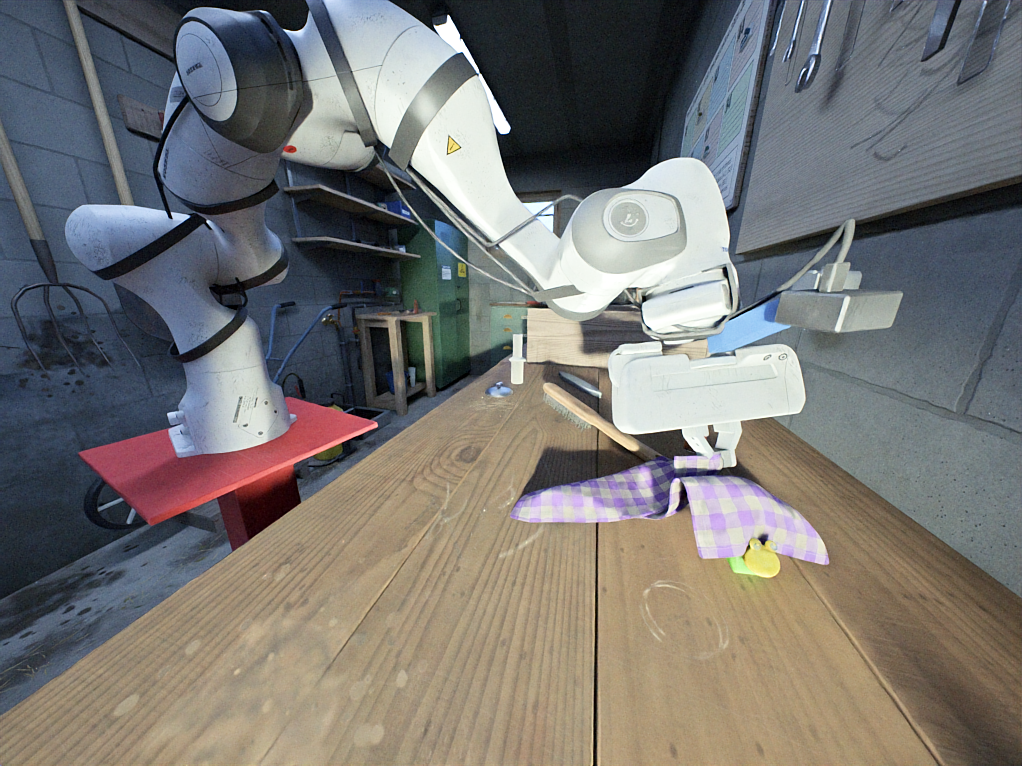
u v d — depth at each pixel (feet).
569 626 0.754
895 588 0.865
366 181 8.823
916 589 0.863
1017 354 0.912
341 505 1.164
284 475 2.077
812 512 1.161
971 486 0.993
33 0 3.638
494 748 0.552
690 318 0.929
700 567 0.920
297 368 7.243
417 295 10.690
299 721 0.582
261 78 0.918
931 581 0.888
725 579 0.883
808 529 0.916
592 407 2.182
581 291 1.134
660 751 0.551
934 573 0.913
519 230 1.310
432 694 0.625
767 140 2.330
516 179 11.381
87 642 3.313
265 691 0.624
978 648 0.721
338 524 1.070
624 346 1.047
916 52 1.222
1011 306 0.935
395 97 0.936
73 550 4.260
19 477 3.806
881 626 0.765
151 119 4.566
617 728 0.579
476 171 1.124
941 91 1.115
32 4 3.634
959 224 1.090
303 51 0.973
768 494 0.944
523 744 0.558
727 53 3.425
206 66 0.886
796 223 1.888
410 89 0.918
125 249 1.359
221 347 1.692
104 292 4.331
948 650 0.716
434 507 1.160
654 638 0.730
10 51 3.526
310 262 7.339
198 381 1.700
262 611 0.781
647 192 0.933
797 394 1.061
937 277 1.145
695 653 0.701
